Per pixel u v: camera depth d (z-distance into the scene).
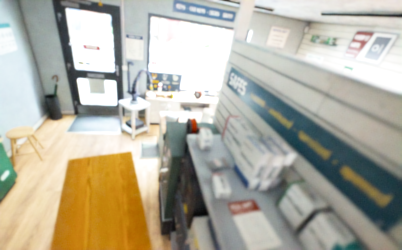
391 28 2.518
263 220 0.793
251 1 1.476
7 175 2.062
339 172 0.712
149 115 3.443
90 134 3.333
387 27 2.560
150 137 3.535
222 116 1.823
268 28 3.682
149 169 2.815
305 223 0.763
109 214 1.134
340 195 0.716
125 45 3.311
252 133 1.070
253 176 0.888
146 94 3.700
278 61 1.069
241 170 0.982
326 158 0.764
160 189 2.169
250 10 1.511
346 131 0.700
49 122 3.456
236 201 0.865
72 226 1.042
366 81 0.639
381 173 0.586
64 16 2.933
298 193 0.763
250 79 1.335
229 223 0.763
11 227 1.851
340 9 1.887
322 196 0.788
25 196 2.150
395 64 2.469
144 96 3.914
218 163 1.048
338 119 0.730
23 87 2.879
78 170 1.389
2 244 1.718
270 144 0.901
